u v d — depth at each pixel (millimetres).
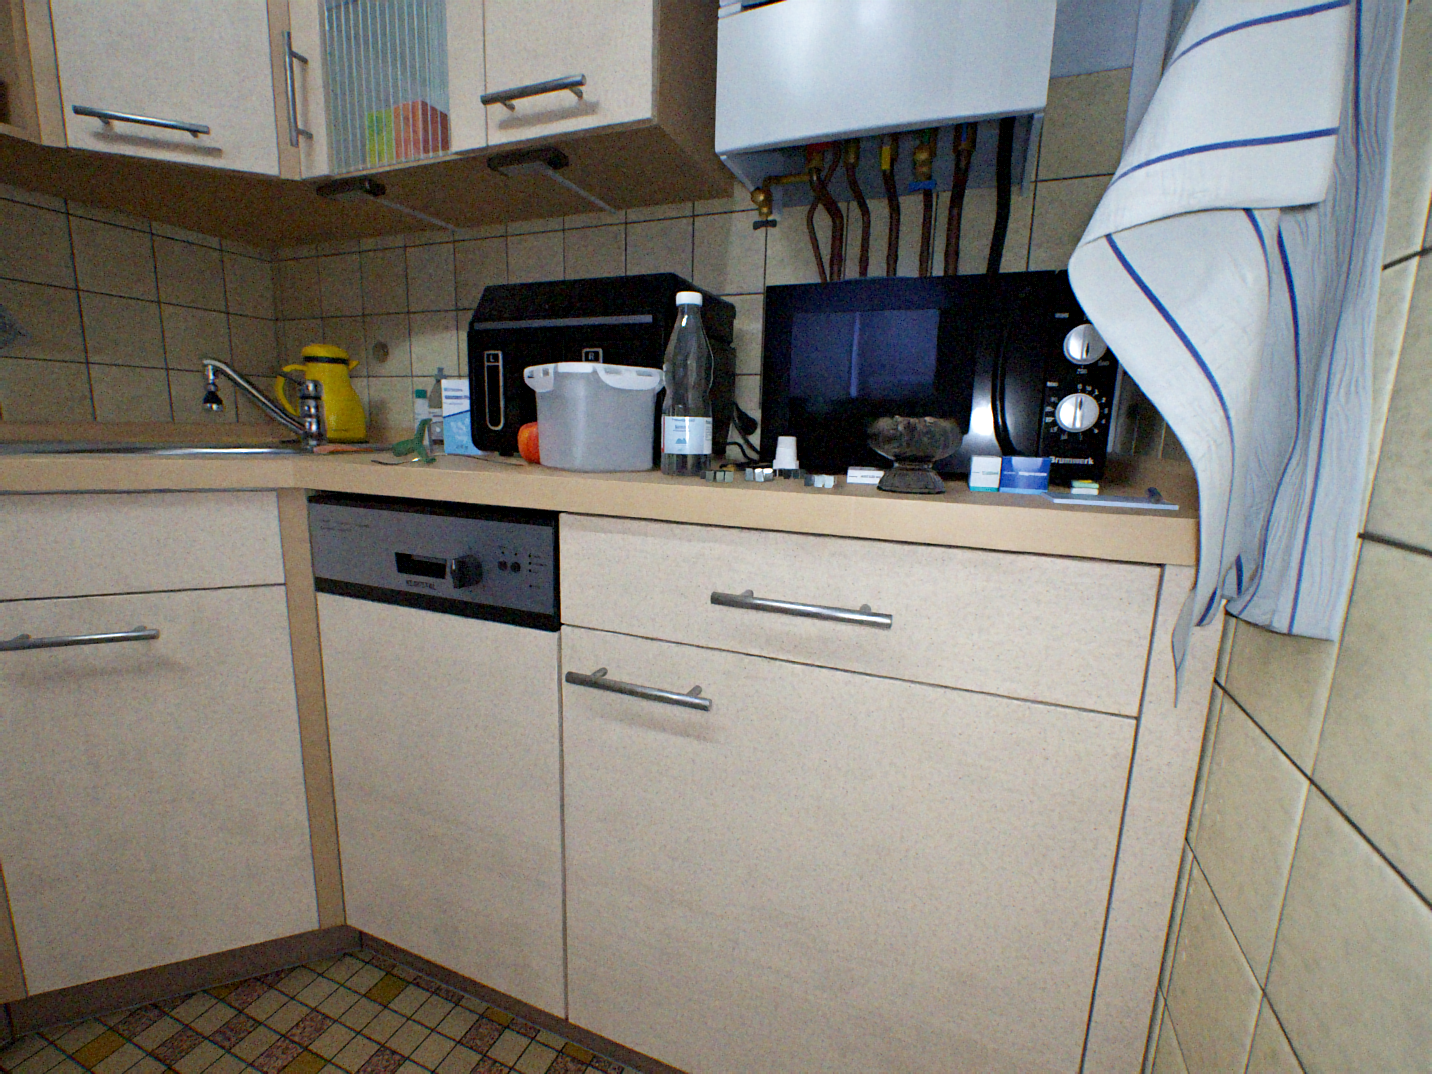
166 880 979
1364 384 378
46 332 1363
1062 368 774
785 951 768
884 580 653
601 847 850
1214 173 368
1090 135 1033
